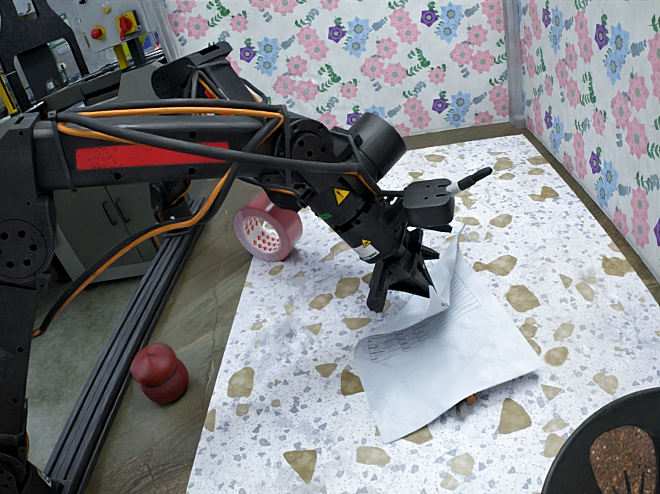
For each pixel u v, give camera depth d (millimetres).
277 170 381
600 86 608
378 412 490
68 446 496
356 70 1041
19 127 250
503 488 379
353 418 492
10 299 303
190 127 327
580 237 651
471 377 462
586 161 726
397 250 445
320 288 701
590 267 592
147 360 544
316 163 306
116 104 284
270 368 584
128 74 1575
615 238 629
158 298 737
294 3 949
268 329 649
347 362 564
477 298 554
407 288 505
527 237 684
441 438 444
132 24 1357
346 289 685
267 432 500
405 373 524
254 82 1073
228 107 323
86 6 1345
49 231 286
